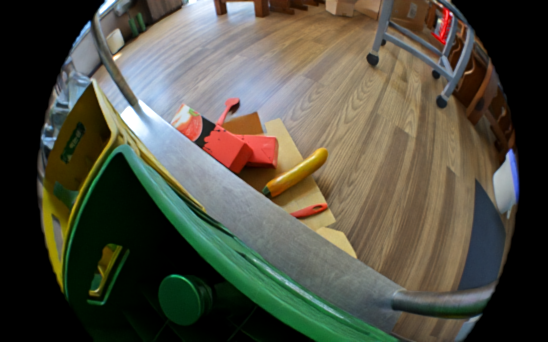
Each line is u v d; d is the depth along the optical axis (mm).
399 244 426
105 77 1074
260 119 616
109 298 123
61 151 180
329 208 482
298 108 631
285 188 452
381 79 717
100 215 101
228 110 598
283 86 686
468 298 76
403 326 320
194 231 76
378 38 617
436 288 348
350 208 478
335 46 843
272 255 291
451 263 370
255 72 737
